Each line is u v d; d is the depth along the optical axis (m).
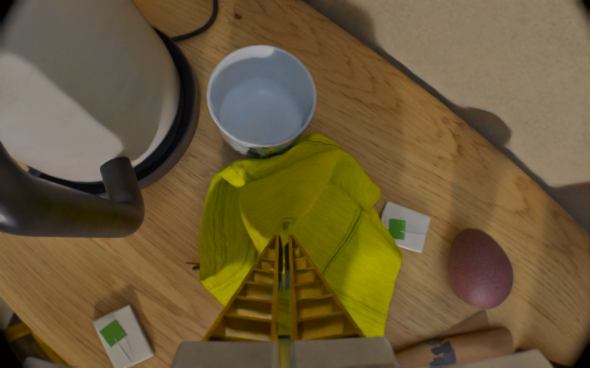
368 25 0.313
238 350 0.073
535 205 0.323
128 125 0.195
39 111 0.132
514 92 0.265
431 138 0.317
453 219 0.305
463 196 0.311
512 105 0.279
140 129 0.209
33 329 0.232
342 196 0.256
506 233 0.312
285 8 0.318
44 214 0.097
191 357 0.070
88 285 0.247
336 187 0.261
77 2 0.118
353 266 0.254
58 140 0.159
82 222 0.122
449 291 0.292
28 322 0.232
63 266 0.246
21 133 0.138
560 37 0.192
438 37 0.270
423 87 0.342
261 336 0.091
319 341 0.077
